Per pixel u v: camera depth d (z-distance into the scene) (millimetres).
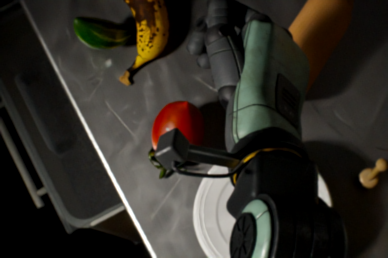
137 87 936
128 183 913
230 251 601
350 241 885
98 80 940
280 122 667
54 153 1290
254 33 697
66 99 1350
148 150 920
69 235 1809
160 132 863
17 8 1185
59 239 1809
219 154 626
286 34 719
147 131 924
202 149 612
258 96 665
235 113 668
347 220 890
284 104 680
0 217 1827
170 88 933
